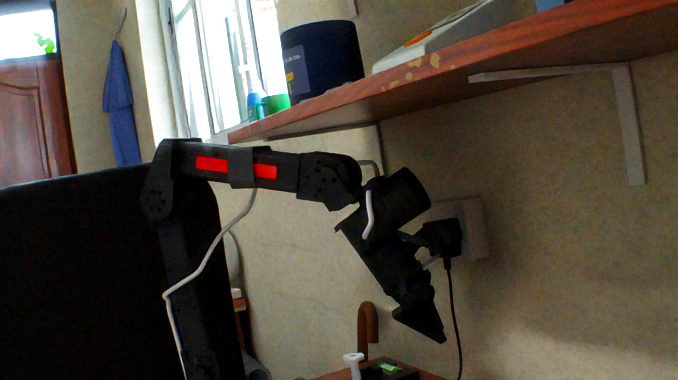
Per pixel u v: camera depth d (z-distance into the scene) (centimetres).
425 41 60.4
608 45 45.2
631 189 64.2
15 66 350.6
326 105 68.6
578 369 75.2
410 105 81.4
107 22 374.9
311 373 160.9
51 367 103.4
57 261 103.0
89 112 368.8
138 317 110.4
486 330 91.7
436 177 97.1
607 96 65.1
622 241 66.4
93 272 106.1
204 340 89.0
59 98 368.0
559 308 77.1
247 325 207.0
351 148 120.4
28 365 101.4
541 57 47.6
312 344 156.4
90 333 106.4
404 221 79.9
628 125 62.4
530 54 44.6
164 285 112.3
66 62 363.0
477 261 91.2
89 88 369.2
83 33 368.0
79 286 105.0
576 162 71.0
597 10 34.6
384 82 57.2
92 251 105.8
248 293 198.9
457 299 97.3
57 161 365.0
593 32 37.2
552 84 72.2
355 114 81.5
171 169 86.5
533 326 82.1
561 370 78.1
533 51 43.0
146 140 322.4
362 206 79.9
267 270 177.6
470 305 94.4
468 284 94.1
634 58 59.3
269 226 169.5
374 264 80.9
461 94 75.8
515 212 82.1
